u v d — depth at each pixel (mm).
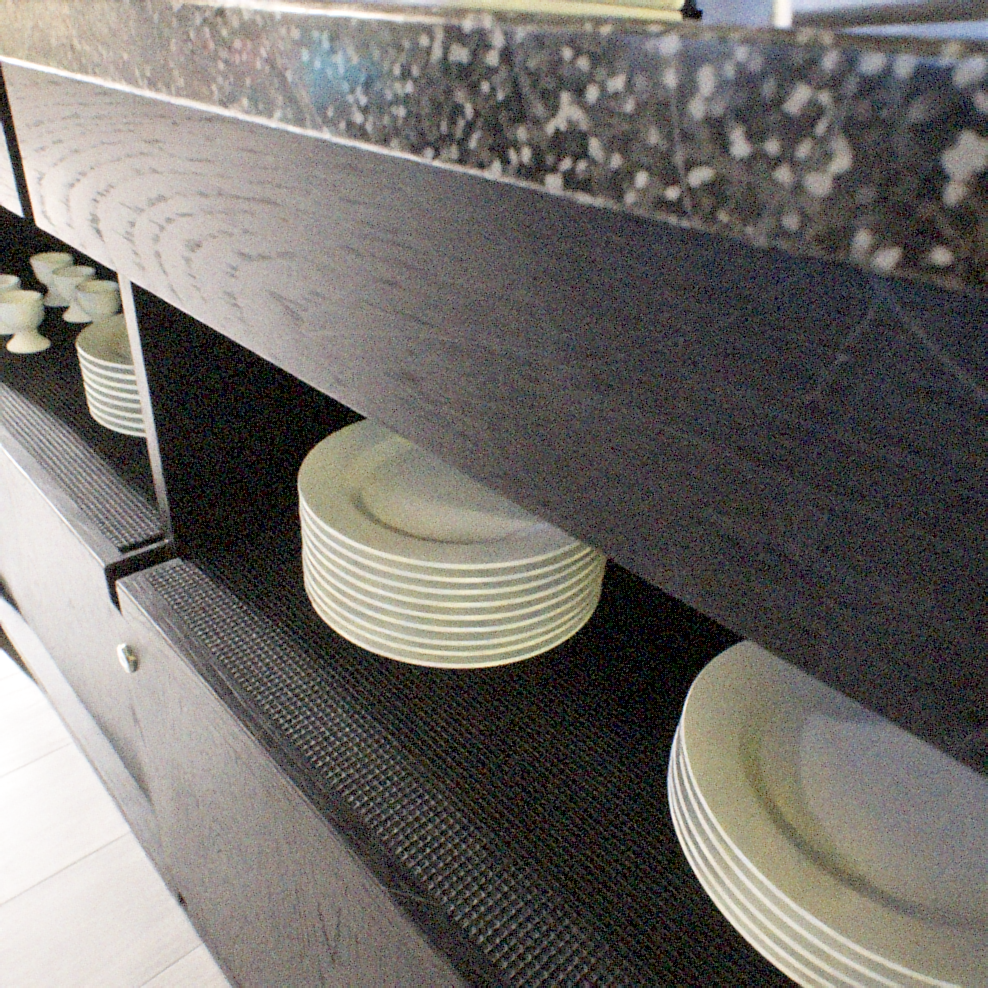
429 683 495
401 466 561
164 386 535
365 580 473
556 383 192
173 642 517
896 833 367
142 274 355
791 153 115
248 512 626
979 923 327
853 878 345
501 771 440
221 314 311
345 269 240
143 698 628
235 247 286
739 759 391
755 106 117
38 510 684
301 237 252
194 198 297
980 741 143
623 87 131
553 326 186
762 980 351
